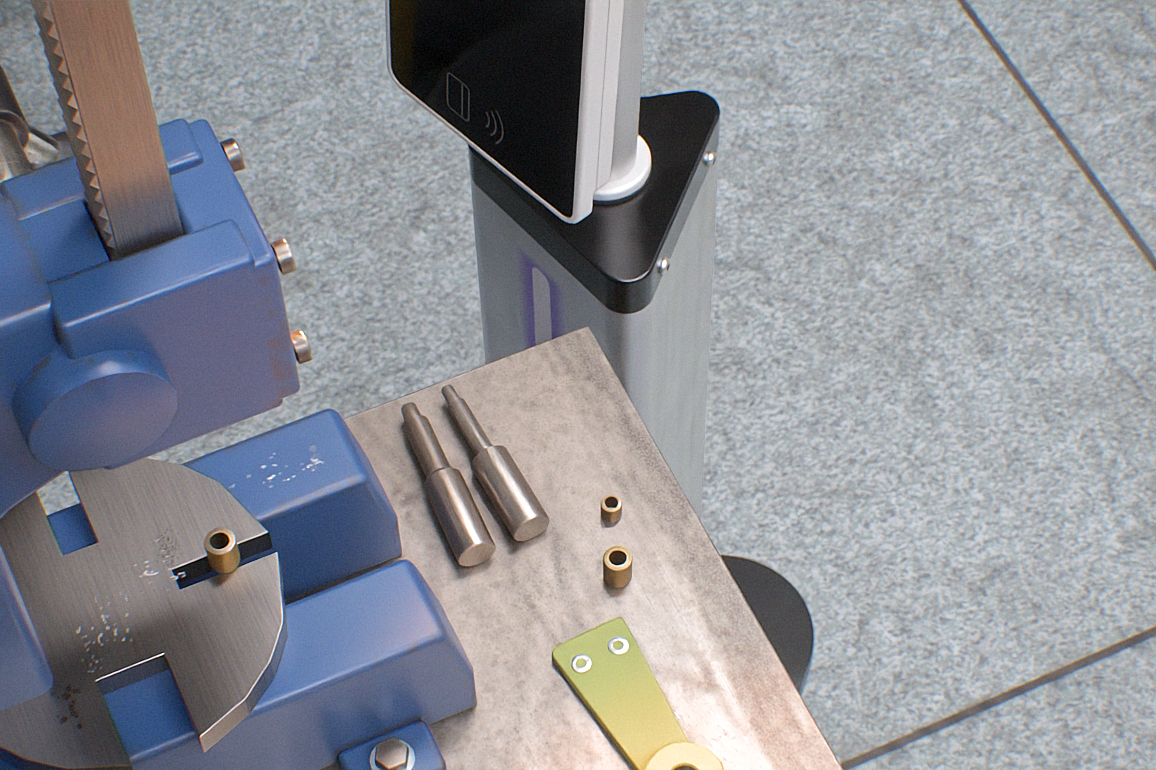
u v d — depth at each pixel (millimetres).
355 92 2460
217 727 1008
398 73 1354
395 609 1048
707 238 1544
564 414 1187
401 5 1310
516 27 1238
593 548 1148
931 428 2242
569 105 1243
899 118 2431
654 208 1431
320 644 1040
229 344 871
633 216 1428
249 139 2431
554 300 1486
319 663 1035
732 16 2504
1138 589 2151
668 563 1143
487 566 1144
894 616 2142
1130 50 2473
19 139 930
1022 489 2207
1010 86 2450
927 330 2298
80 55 762
